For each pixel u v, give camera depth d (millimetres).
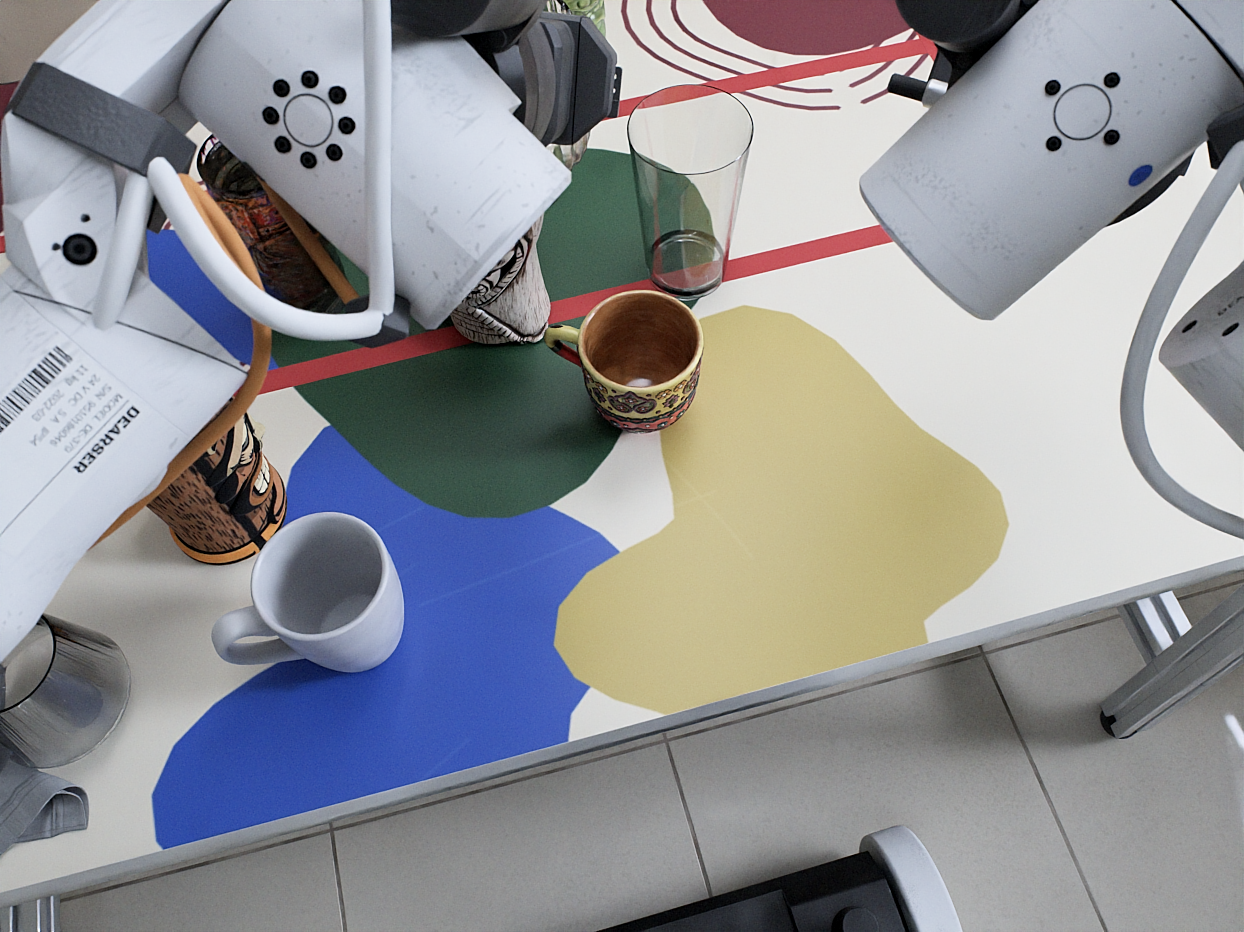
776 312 849
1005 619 717
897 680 1446
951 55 378
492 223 296
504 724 698
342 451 804
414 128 290
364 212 297
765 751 1408
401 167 290
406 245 299
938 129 324
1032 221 315
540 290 823
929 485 768
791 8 1023
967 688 1436
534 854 1357
